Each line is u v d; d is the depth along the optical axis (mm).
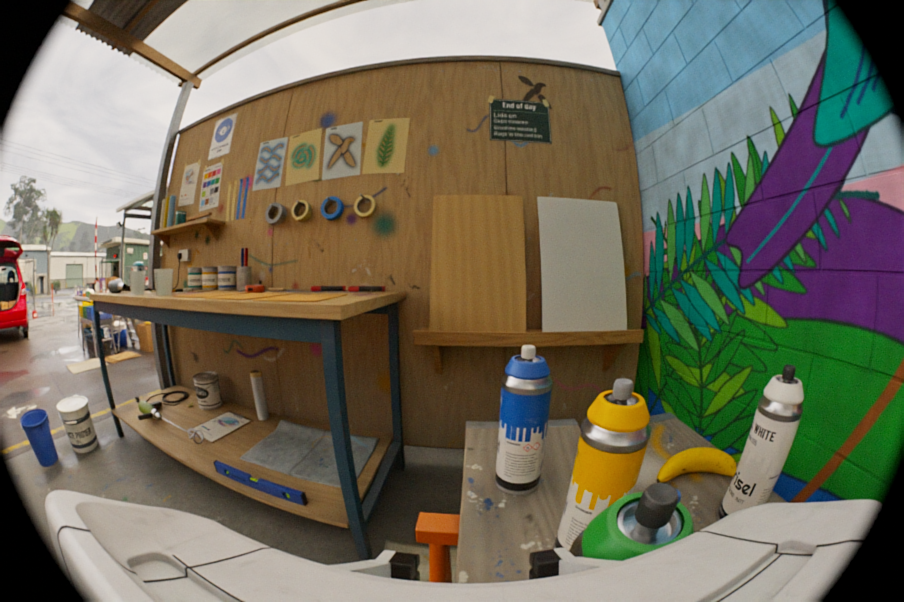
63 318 2903
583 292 1206
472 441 496
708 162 722
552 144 1262
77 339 2031
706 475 282
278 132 1352
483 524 287
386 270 1345
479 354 1334
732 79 474
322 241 1360
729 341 672
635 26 893
